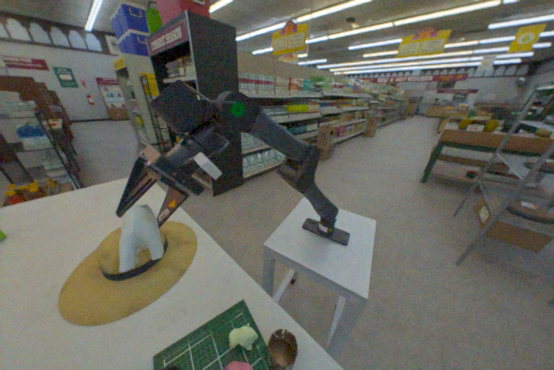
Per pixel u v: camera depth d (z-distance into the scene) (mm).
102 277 510
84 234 687
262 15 5779
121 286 489
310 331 1018
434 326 1052
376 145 5097
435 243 1661
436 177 3076
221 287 508
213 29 1649
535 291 1259
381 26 6178
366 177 3018
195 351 377
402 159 3958
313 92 3510
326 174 3102
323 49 9705
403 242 1665
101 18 6277
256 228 1801
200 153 272
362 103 5744
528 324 1071
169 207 304
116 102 8376
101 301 458
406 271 1385
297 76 3512
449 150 3833
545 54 9766
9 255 593
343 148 4723
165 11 1890
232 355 373
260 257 1478
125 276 497
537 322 1082
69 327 415
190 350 379
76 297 467
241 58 2503
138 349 381
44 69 6829
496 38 7292
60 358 366
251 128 359
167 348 381
